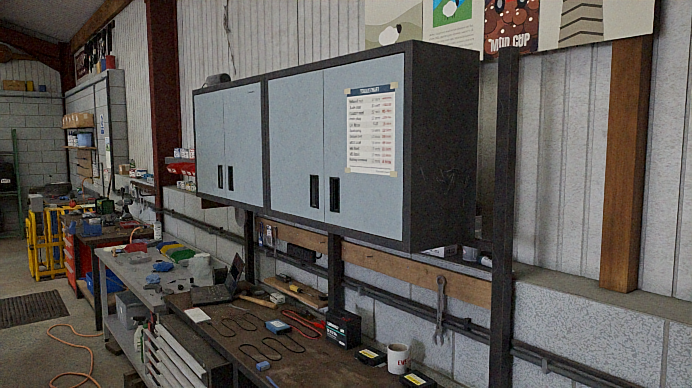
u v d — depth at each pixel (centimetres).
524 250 171.7
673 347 118.4
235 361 194.3
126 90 615.2
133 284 311.7
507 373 154.0
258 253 299.1
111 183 634.5
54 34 899.3
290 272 268.5
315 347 203.4
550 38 149.8
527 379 151.9
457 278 169.4
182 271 341.7
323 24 260.3
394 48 136.6
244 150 219.8
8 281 602.5
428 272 180.5
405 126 135.2
